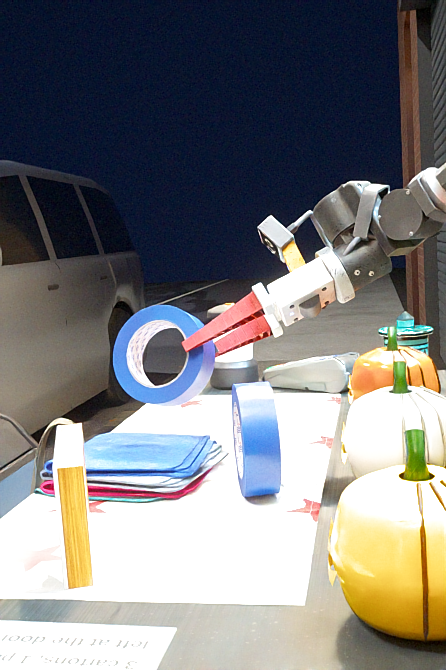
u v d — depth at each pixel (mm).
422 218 824
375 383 1033
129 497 826
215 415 1199
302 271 888
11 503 2184
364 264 884
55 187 4980
